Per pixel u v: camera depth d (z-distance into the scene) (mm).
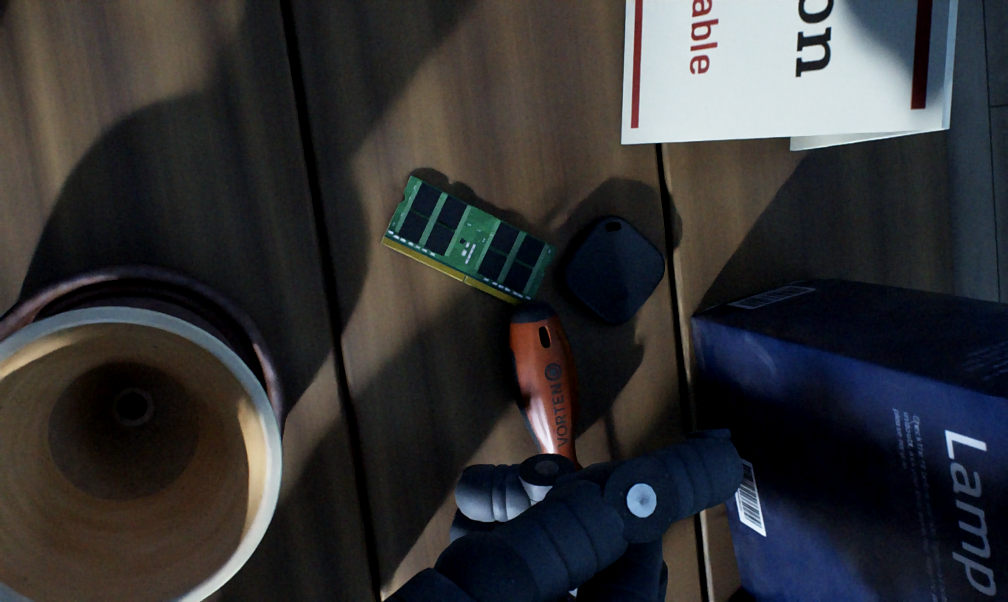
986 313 340
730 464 211
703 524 460
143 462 356
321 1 385
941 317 346
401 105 398
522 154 415
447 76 402
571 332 430
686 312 444
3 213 361
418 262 407
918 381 301
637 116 416
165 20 370
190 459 344
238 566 302
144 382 363
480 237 412
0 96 357
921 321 347
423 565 422
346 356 404
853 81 326
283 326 394
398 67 396
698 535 465
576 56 417
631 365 439
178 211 379
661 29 402
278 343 395
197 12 373
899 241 472
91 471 344
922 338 329
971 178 1347
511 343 406
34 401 314
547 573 190
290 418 399
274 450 301
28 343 279
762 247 452
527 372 402
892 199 468
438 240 406
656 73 405
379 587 420
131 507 336
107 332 295
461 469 422
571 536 193
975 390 279
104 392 361
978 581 299
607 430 440
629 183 430
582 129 421
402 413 412
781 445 392
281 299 393
